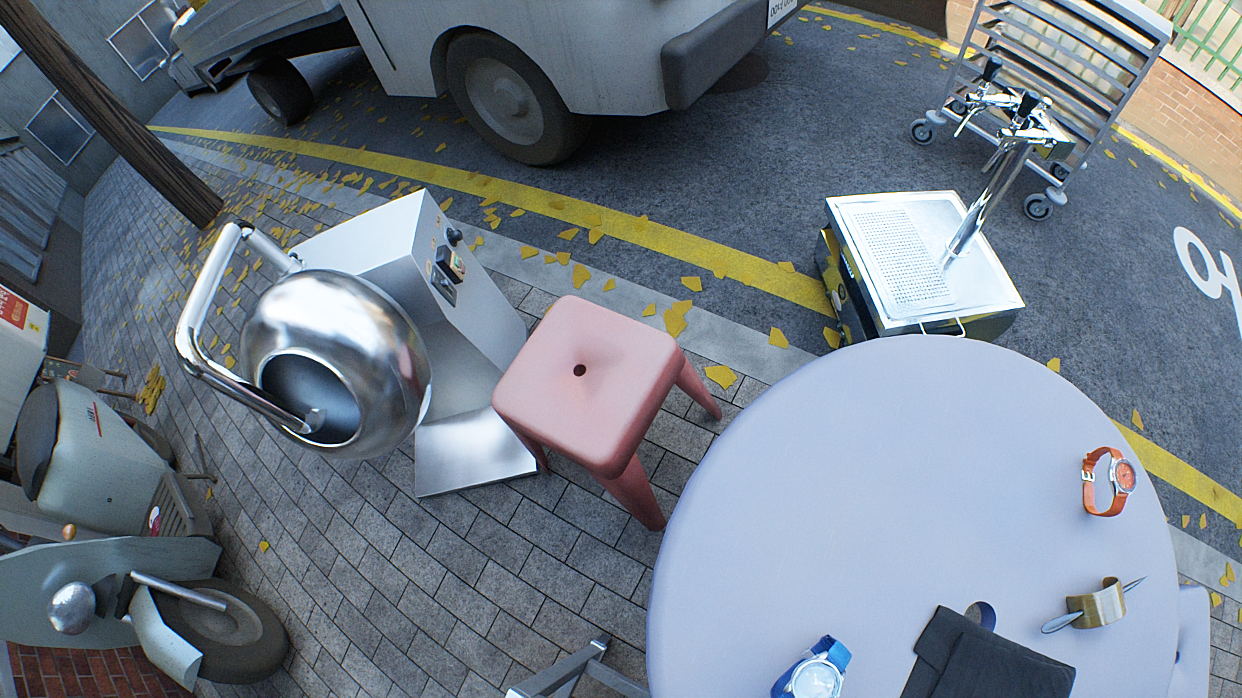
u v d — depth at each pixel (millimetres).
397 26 1027
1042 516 413
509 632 965
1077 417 456
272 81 1690
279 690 835
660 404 778
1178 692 472
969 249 1042
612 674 762
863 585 395
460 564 1028
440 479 1088
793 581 398
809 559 406
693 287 1343
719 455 448
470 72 1210
